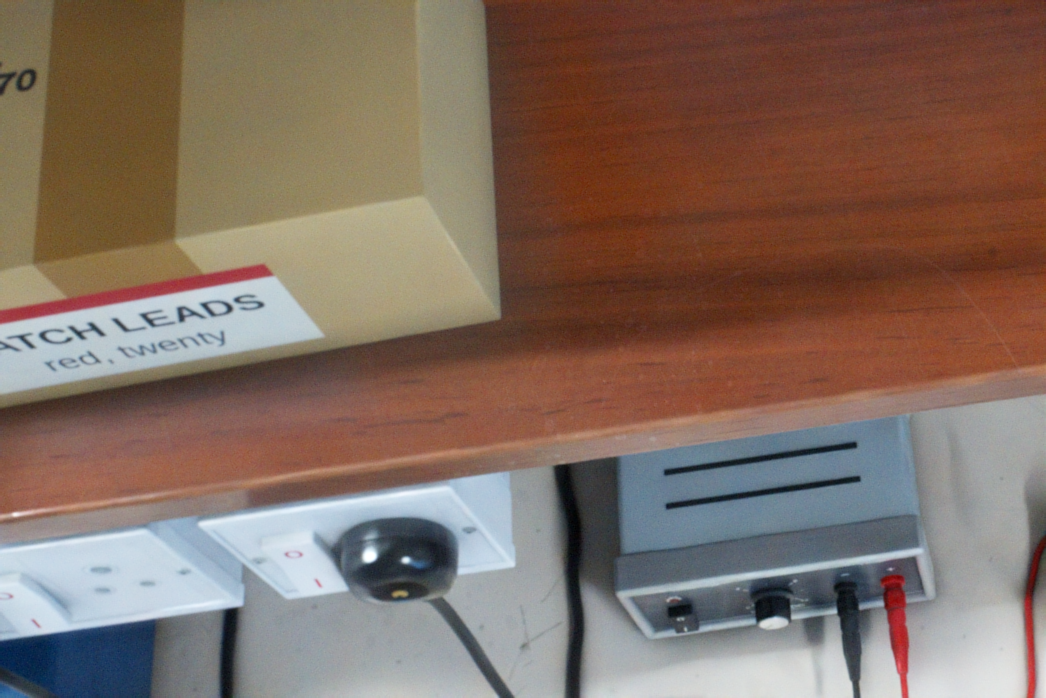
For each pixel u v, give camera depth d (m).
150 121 0.647
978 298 0.691
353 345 0.704
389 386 0.695
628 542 0.953
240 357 0.698
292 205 0.626
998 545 1.019
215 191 0.631
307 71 0.651
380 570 0.715
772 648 1.003
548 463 0.695
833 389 0.679
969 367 0.679
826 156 0.724
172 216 0.628
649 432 0.681
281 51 0.656
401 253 0.652
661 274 0.707
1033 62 0.736
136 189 0.634
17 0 0.676
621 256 0.712
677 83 0.746
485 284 0.688
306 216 0.624
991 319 0.687
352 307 0.679
